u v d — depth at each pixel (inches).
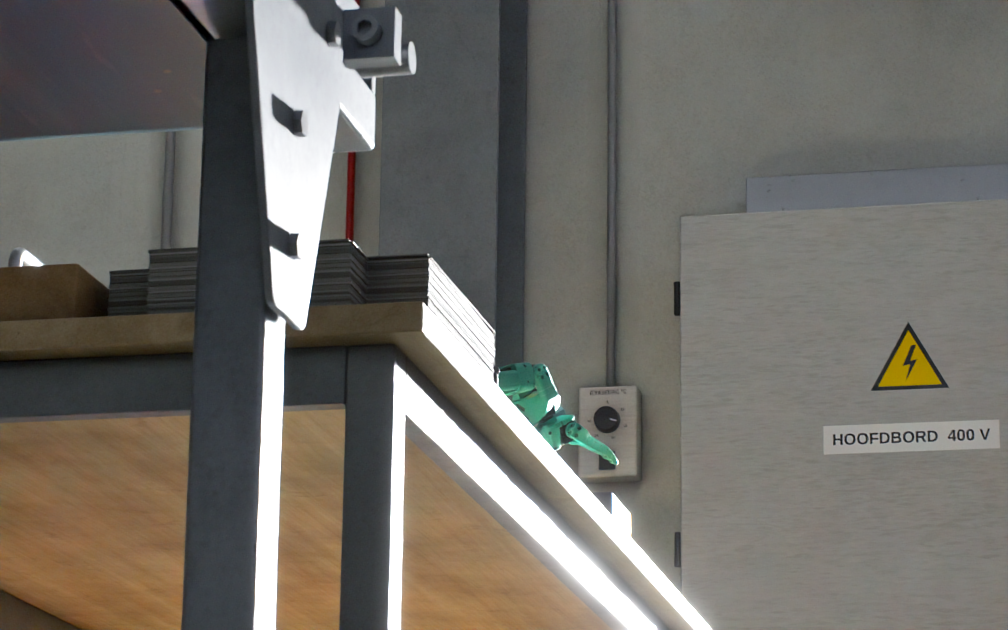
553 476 111.38
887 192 211.99
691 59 223.60
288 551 125.95
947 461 200.21
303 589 134.35
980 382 201.14
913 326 203.21
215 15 63.77
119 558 128.00
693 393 205.41
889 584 198.87
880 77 219.90
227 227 63.31
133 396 94.88
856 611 198.88
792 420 203.34
